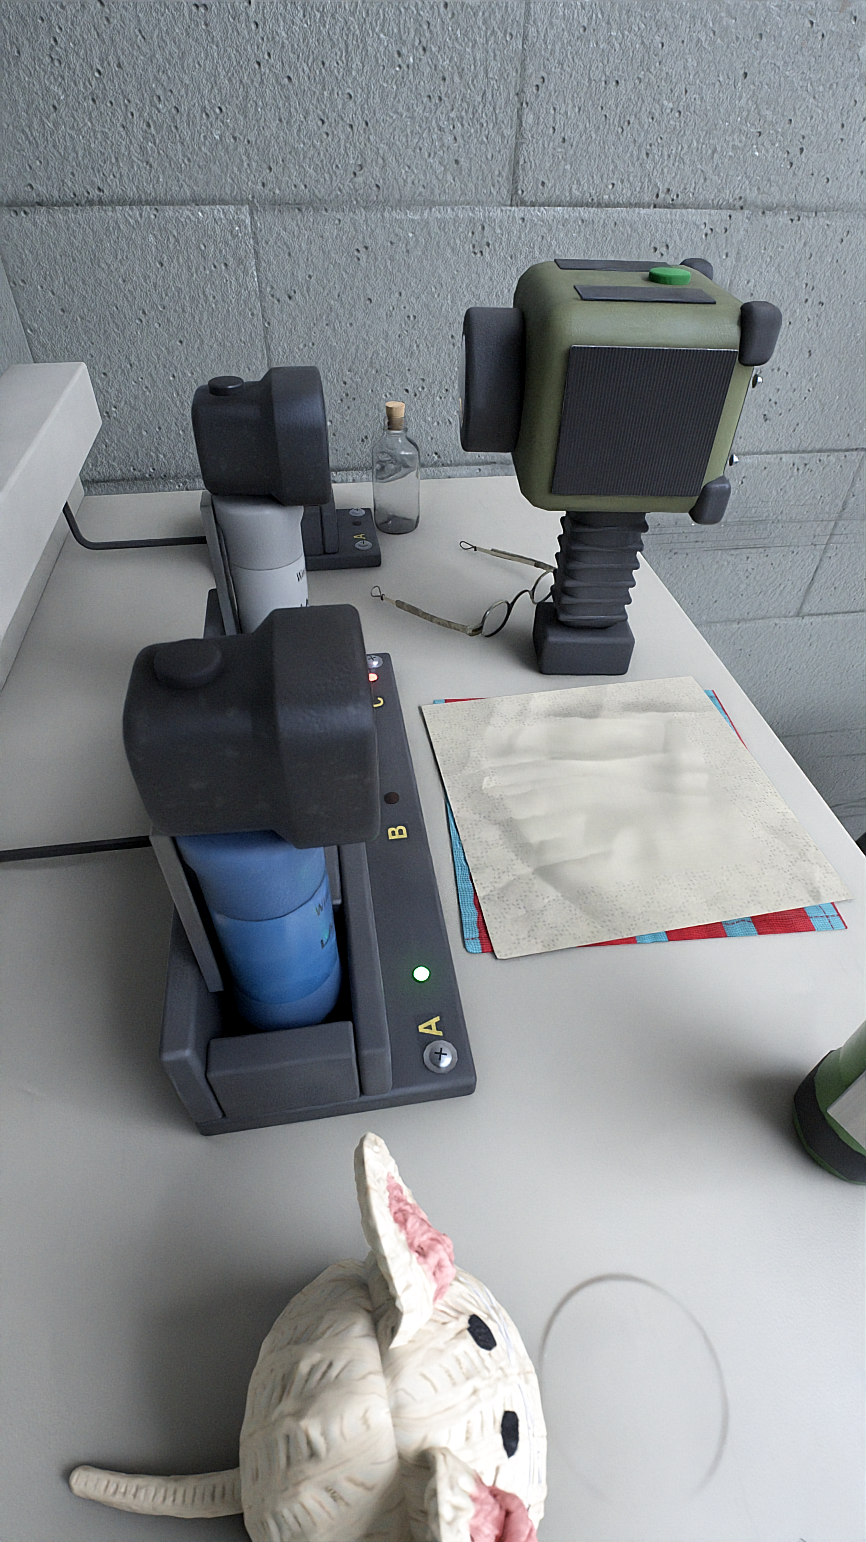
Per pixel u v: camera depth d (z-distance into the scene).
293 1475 0.148
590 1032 0.310
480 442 0.378
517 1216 0.259
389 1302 0.171
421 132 0.572
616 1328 0.236
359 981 0.266
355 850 0.310
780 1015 0.317
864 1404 0.223
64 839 0.378
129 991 0.318
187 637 0.511
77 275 0.599
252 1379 0.180
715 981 0.328
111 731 0.439
